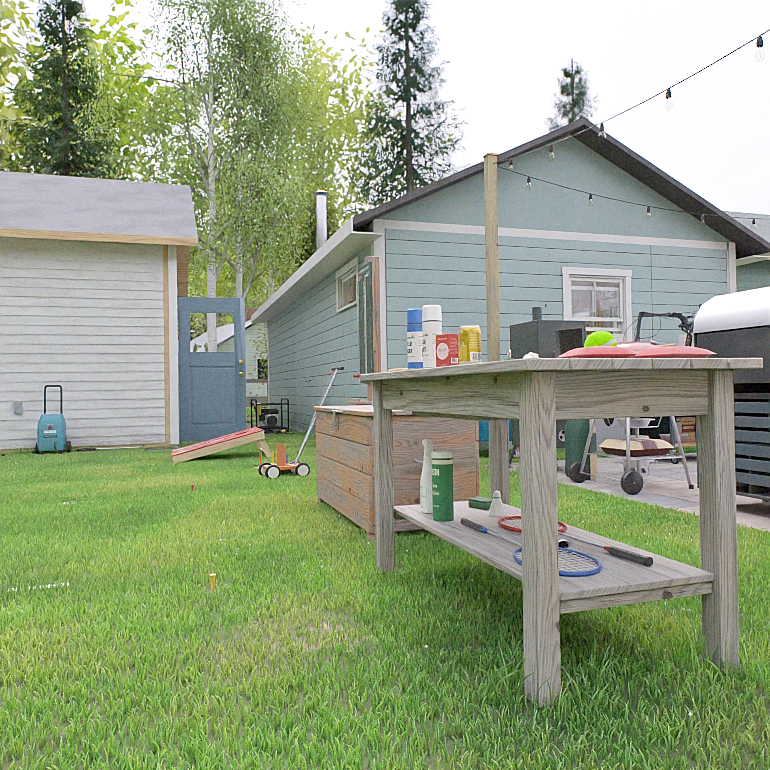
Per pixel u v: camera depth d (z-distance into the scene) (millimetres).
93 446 8194
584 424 4885
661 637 1786
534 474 1436
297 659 1688
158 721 1354
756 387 3681
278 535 3077
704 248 8276
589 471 4875
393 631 1843
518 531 2074
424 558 2630
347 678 1566
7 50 21225
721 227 8206
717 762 1217
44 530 3300
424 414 2163
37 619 1988
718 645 1589
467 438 3165
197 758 1236
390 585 2248
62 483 4994
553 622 1444
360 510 3145
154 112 14929
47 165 17631
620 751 1230
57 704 1422
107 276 8269
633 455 4407
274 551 2822
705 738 1296
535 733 1287
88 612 2105
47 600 2199
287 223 16054
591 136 7568
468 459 3164
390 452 2534
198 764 1203
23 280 7981
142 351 8379
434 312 2220
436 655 1684
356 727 1329
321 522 3385
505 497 2682
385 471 2527
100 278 8241
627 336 7881
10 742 1316
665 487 4482
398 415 3252
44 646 1799
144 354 8391
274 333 13836
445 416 1997
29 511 3860
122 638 1871
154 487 4714
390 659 1648
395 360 6996
